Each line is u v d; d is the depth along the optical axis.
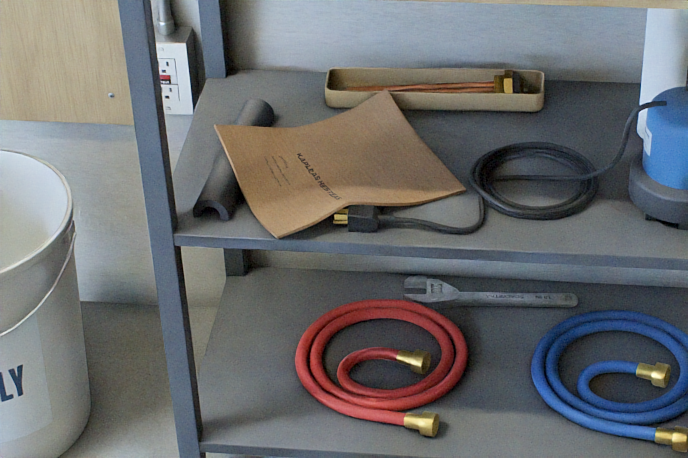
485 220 2.003
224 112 2.214
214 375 2.320
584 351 2.333
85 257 2.565
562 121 2.168
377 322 2.398
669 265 1.938
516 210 1.994
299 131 2.158
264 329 2.395
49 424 2.293
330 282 2.476
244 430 2.230
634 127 2.151
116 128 2.409
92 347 2.529
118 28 2.283
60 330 2.231
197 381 2.311
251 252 2.518
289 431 2.225
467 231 1.978
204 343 2.528
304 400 2.272
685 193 1.948
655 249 1.946
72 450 2.353
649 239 1.962
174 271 2.034
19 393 2.224
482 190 2.019
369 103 2.183
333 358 2.339
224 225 2.013
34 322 2.174
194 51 2.308
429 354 2.305
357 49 2.277
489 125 2.167
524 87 2.229
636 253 1.941
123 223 2.515
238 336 2.385
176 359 2.123
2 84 2.364
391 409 2.241
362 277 2.483
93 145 2.432
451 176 2.071
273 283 2.479
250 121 2.141
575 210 2.004
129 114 2.369
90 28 2.289
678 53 2.036
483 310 2.412
